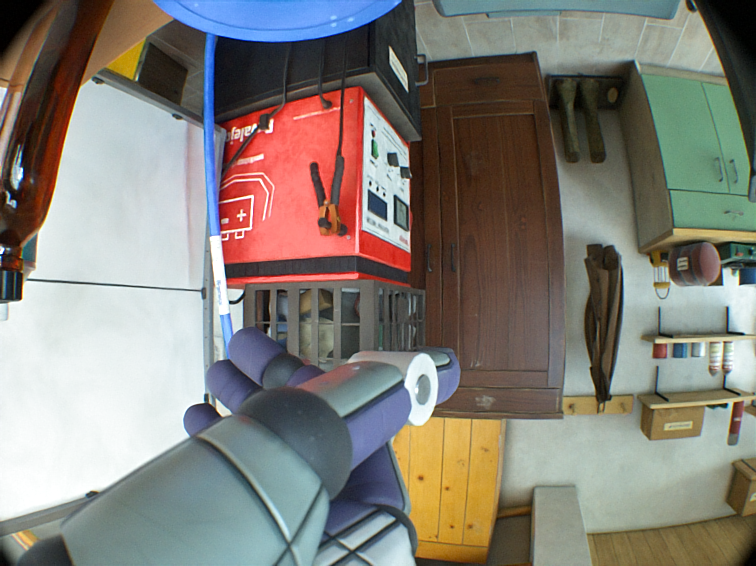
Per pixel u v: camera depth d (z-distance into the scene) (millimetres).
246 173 868
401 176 1023
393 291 868
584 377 1890
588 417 1871
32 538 1551
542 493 1838
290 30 95
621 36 1175
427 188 1594
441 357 105
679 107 1230
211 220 770
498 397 1480
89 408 552
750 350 1503
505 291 1489
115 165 600
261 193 850
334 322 782
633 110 1526
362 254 790
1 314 203
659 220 1425
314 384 75
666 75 1286
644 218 1644
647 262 1774
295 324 812
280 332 849
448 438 1541
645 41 1150
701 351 1492
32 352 450
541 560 1223
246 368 115
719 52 562
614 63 1391
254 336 118
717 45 553
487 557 1505
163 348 738
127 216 641
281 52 828
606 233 1859
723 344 1478
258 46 857
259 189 852
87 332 561
